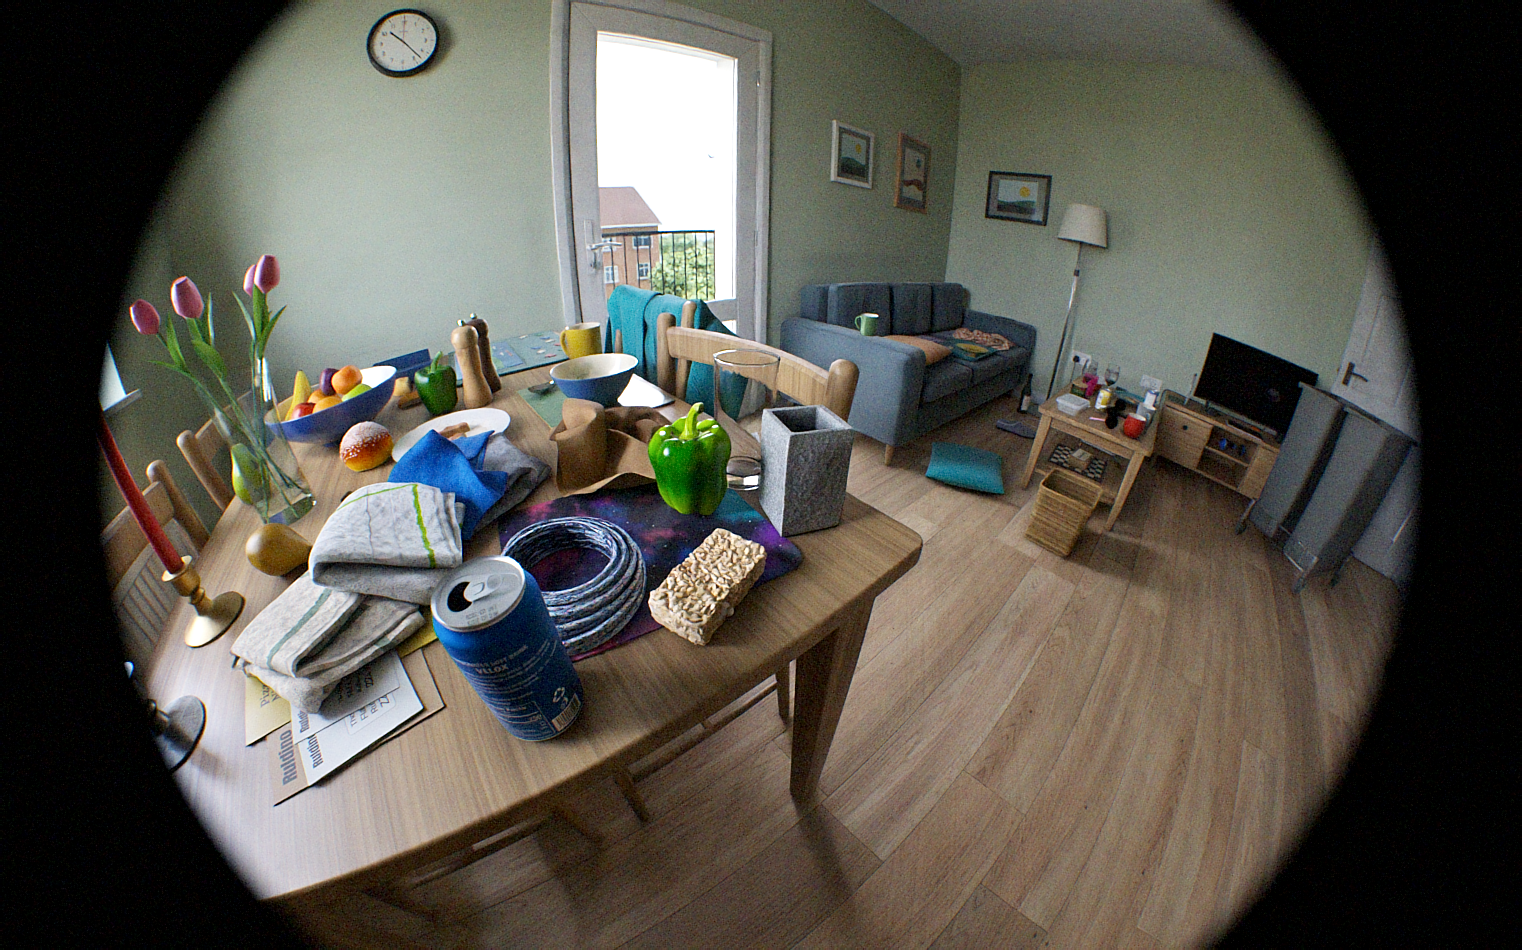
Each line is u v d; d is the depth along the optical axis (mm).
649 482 487
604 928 516
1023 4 1346
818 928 540
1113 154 1887
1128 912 429
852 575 383
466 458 437
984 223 2821
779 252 2128
